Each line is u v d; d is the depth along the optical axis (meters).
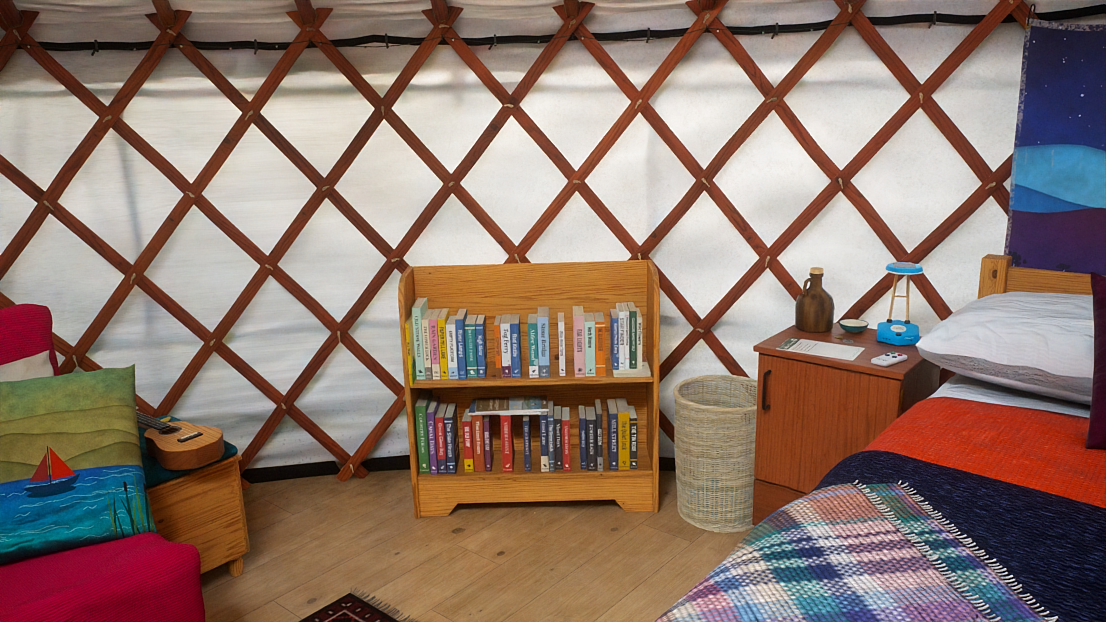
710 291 2.827
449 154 2.818
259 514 2.813
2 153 2.556
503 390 2.858
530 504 2.829
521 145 2.807
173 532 2.260
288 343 2.926
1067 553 1.313
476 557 2.518
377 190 2.843
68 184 2.592
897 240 2.569
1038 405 1.942
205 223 2.783
